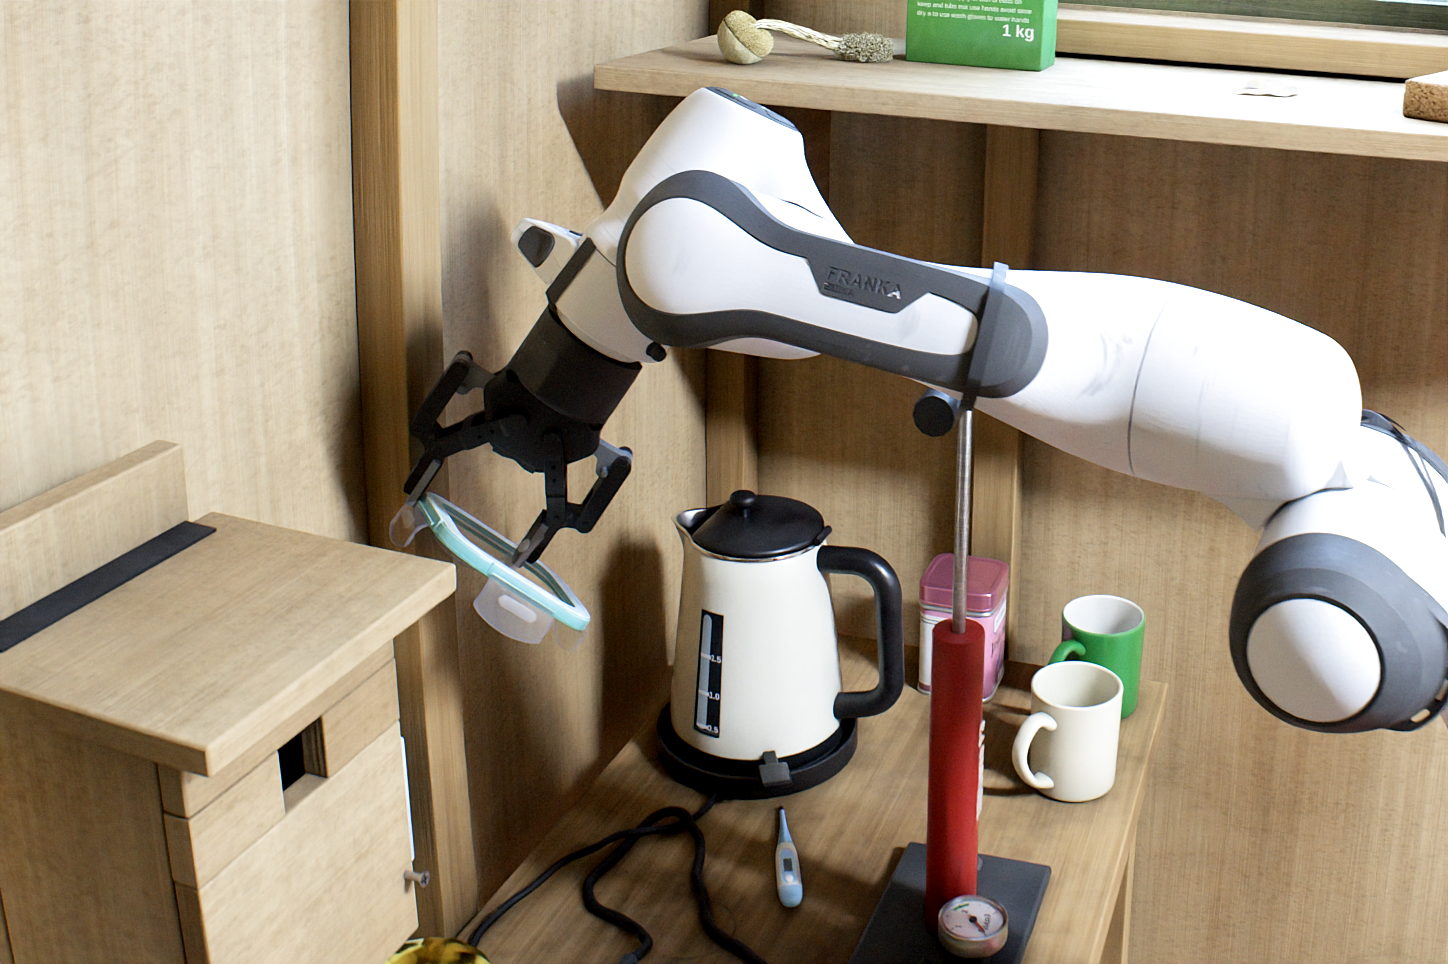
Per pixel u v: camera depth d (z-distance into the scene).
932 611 1.382
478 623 1.106
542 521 0.954
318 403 0.911
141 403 0.759
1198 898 1.521
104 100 0.725
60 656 0.585
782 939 1.040
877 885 1.111
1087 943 1.059
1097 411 0.791
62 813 0.578
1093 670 1.292
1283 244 1.425
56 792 0.577
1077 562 1.501
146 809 0.567
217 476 0.819
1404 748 1.460
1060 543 1.501
